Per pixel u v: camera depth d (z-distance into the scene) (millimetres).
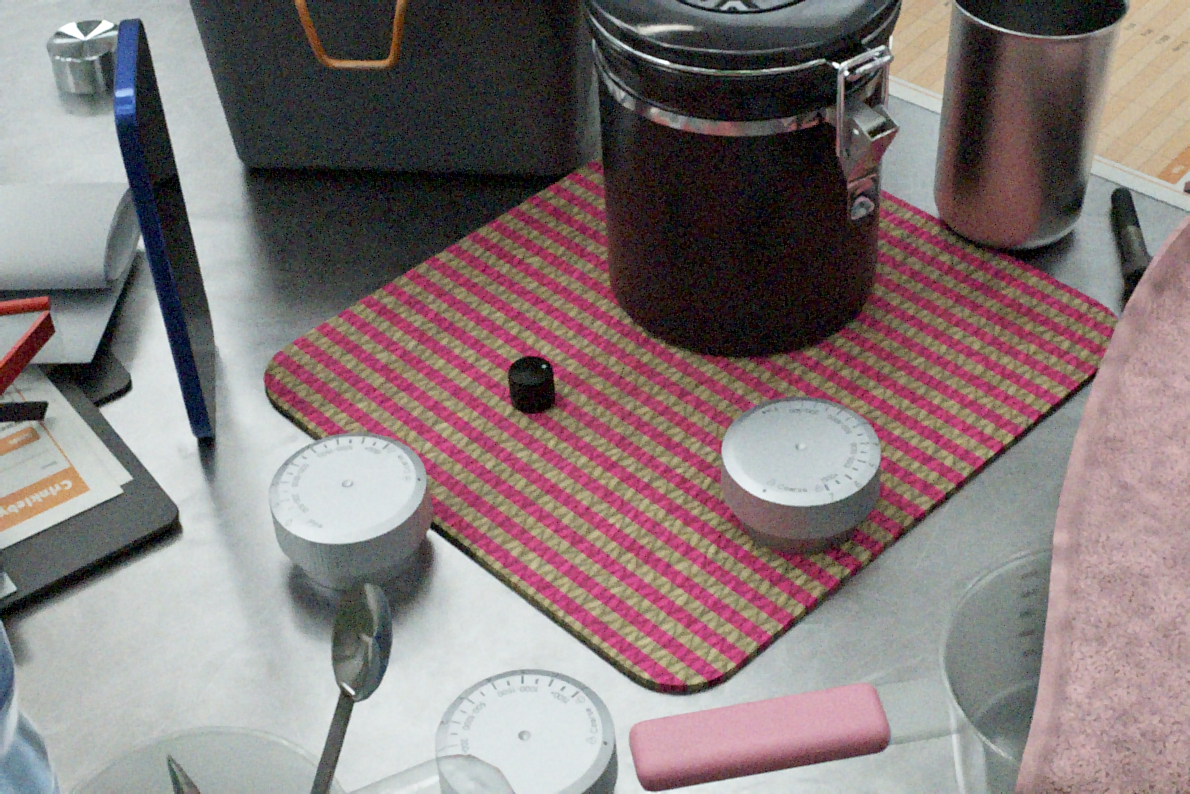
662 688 715
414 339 861
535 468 798
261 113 937
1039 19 884
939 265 882
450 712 670
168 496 793
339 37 899
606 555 761
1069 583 658
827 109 763
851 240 821
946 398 818
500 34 887
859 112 757
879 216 911
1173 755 602
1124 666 630
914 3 1052
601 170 947
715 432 809
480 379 840
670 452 802
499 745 658
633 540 766
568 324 864
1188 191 884
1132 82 988
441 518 780
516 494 788
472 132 932
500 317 870
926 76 1000
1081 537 673
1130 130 958
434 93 918
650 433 810
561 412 822
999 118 842
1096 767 601
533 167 941
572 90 913
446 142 937
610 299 875
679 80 749
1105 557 665
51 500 793
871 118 754
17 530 781
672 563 756
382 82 917
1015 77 827
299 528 737
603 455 802
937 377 828
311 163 955
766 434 757
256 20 898
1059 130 843
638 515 776
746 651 722
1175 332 778
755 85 744
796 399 772
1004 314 856
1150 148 946
